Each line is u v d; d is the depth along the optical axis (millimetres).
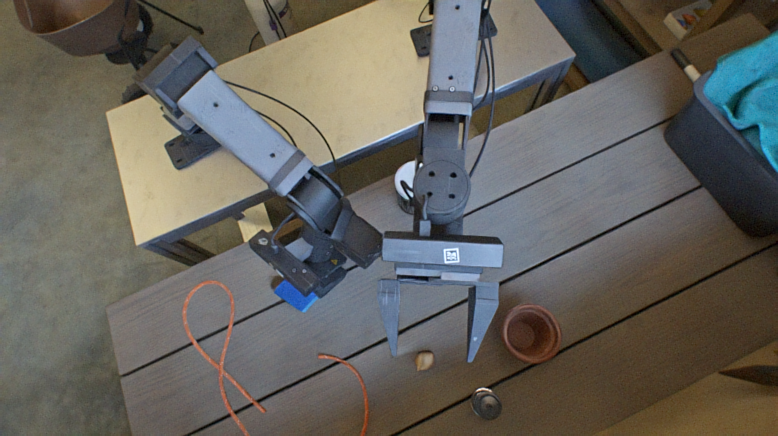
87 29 1519
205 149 903
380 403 709
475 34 527
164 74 483
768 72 729
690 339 700
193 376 750
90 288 1738
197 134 842
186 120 726
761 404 503
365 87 933
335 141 893
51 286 1756
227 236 1762
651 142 824
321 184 554
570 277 751
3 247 1837
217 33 2142
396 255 430
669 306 720
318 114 920
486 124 1833
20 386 1627
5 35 2268
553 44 927
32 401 1604
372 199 835
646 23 1308
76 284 1749
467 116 516
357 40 978
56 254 1803
